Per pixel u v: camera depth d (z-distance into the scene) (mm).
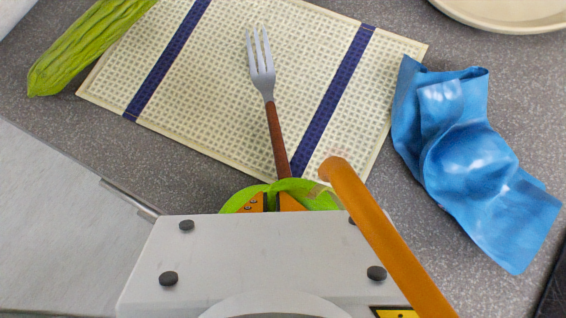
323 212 184
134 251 1110
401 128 422
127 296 141
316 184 236
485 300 388
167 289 143
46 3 517
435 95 388
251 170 434
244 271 150
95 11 459
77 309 996
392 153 435
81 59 458
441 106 390
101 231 911
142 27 496
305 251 159
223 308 131
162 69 477
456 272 396
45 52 455
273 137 428
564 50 461
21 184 643
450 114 391
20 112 472
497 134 389
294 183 235
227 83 468
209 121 454
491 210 390
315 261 153
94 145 456
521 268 374
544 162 424
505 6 475
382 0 494
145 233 1114
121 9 462
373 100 452
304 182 235
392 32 480
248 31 487
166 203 431
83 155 453
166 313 138
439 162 402
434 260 400
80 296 977
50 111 471
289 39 481
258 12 495
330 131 443
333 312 130
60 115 469
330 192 247
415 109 412
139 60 482
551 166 423
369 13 490
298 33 483
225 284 144
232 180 435
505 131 436
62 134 462
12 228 674
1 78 487
